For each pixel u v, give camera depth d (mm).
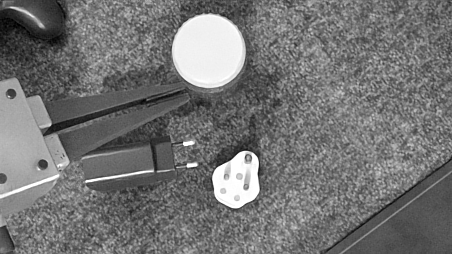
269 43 861
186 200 843
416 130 851
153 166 761
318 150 849
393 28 863
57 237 838
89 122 851
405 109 854
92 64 858
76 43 860
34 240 838
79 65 858
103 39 861
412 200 840
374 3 866
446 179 842
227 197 824
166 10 865
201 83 774
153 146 776
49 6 835
